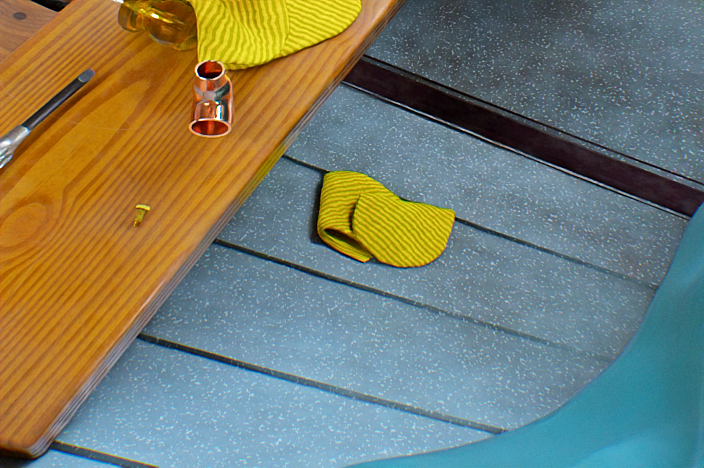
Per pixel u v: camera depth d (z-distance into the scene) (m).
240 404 0.585
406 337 0.683
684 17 0.971
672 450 0.467
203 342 0.646
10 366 0.513
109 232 0.568
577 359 0.681
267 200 0.830
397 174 0.878
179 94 0.641
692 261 0.597
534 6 1.019
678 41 0.966
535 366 0.666
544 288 0.763
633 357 0.589
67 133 0.617
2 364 0.513
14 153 0.605
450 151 0.917
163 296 0.555
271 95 0.642
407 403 0.600
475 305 0.728
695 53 0.957
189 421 0.558
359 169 0.878
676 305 0.569
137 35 0.677
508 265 0.788
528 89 0.972
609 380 0.581
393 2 0.708
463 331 0.699
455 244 0.805
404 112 0.957
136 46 0.669
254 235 0.783
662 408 0.524
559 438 0.544
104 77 0.649
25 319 0.530
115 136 0.616
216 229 0.584
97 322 0.530
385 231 0.782
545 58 0.986
